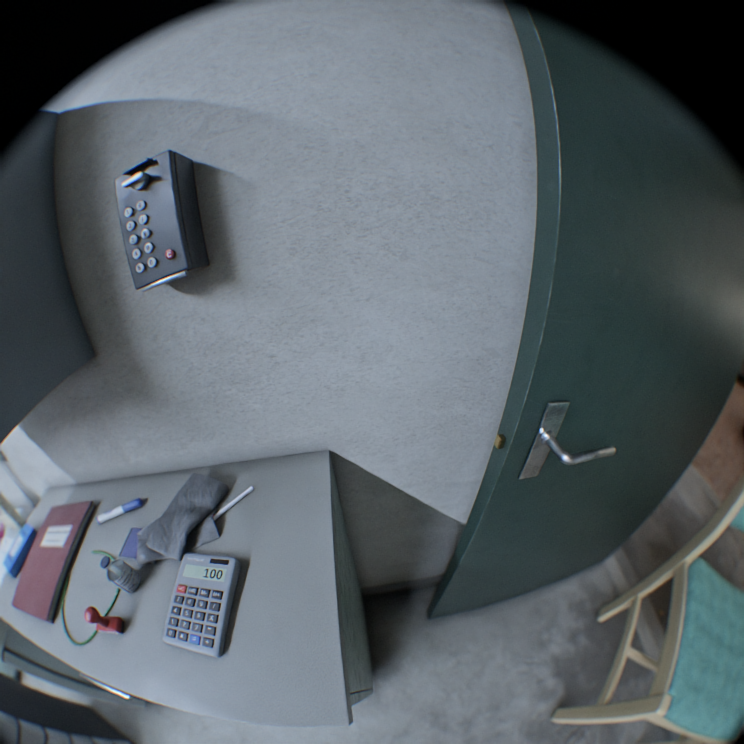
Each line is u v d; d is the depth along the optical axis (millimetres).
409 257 328
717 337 226
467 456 613
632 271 186
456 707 724
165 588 319
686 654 235
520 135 183
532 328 263
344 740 654
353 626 463
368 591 1103
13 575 238
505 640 903
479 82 122
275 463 520
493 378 480
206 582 316
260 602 315
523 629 922
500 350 441
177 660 239
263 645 270
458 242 315
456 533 855
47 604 224
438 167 237
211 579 320
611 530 733
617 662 498
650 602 802
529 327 268
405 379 463
